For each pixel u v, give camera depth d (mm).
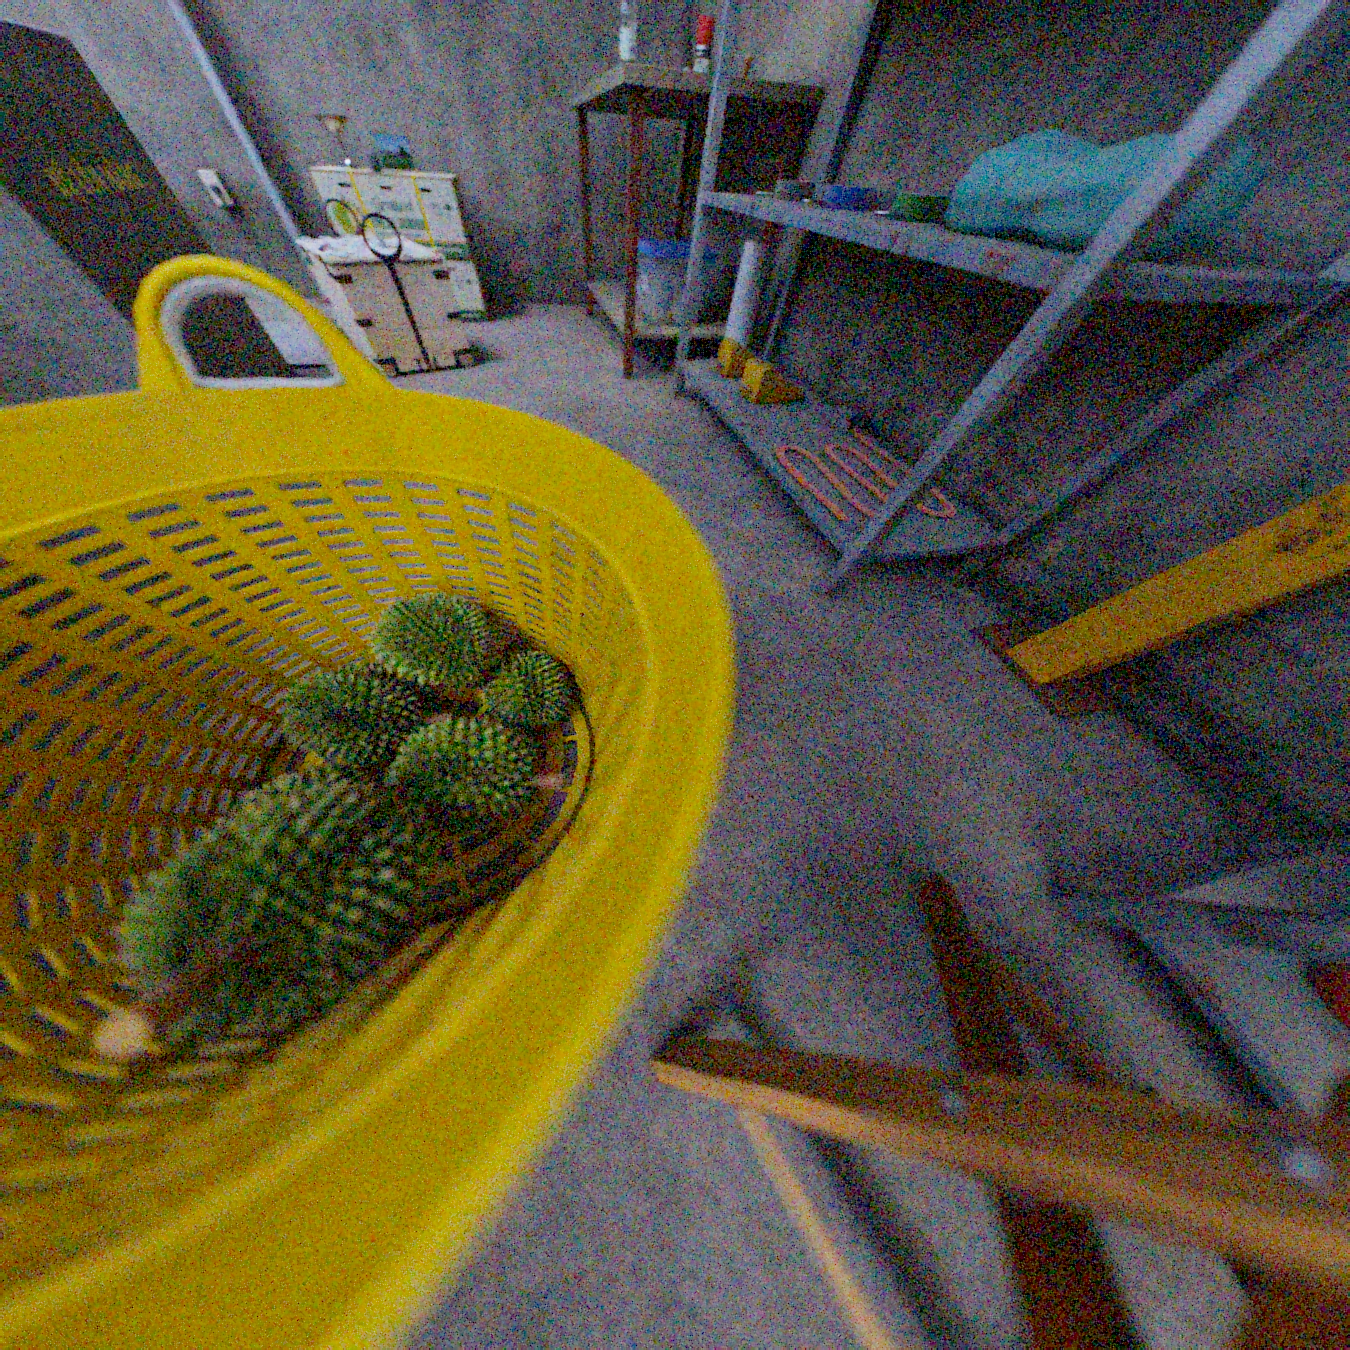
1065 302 416
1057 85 668
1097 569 727
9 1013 260
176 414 376
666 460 1267
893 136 952
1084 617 669
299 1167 140
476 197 2064
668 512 285
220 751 528
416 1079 151
